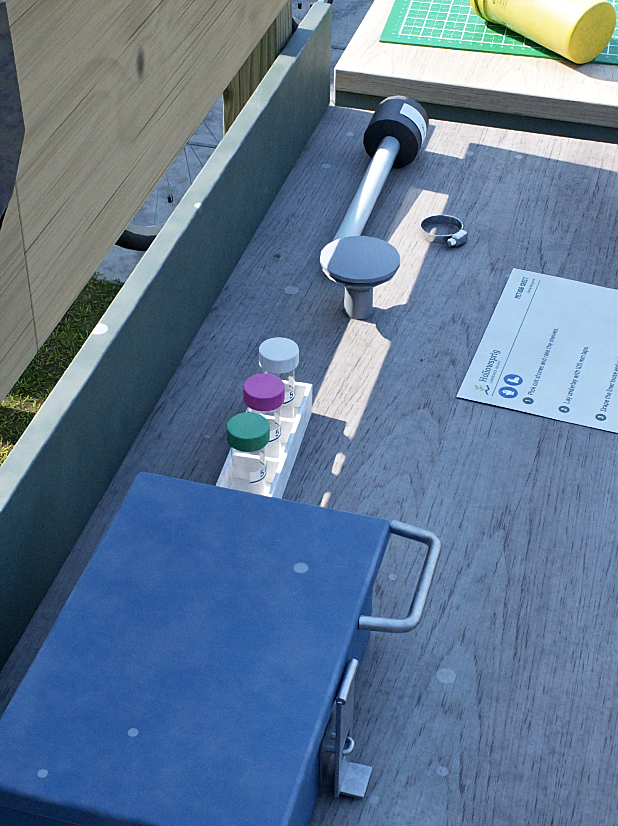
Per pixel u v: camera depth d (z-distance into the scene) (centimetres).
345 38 385.4
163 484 98.4
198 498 97.3
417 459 117.3
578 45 170.8
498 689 98.7
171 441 118.7
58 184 96.1
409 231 144.3
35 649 101.0
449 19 183.1
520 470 116.3
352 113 163.7
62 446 102.9
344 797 91.7
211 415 121.4
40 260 95.4
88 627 88.2
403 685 98.9
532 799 91.8
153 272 116.4
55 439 101.4
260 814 77.8
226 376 125.5
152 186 114.1
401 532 96.1
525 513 112.4
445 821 90.4
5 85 76.1
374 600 105.0
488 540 110.0
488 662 100.6
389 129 151.0
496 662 100.6
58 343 277.1
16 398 264.2
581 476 115.9
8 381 93.8
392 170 153.8
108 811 78.0
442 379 125.6
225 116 154.9
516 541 110.0
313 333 130.7
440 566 107.8
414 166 154.5
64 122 95.3
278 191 149.5
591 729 96.1
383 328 131.4
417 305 134.3
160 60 110.9
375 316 132.8
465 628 103.0
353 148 157.4
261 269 138.7
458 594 105.6
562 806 91.4
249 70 150.8
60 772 79.8
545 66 173.6
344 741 89.2
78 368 106.4
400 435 119.6
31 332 96.0
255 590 90.7
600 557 108.7
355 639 95.2
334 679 85.3
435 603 104.9
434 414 121.8
